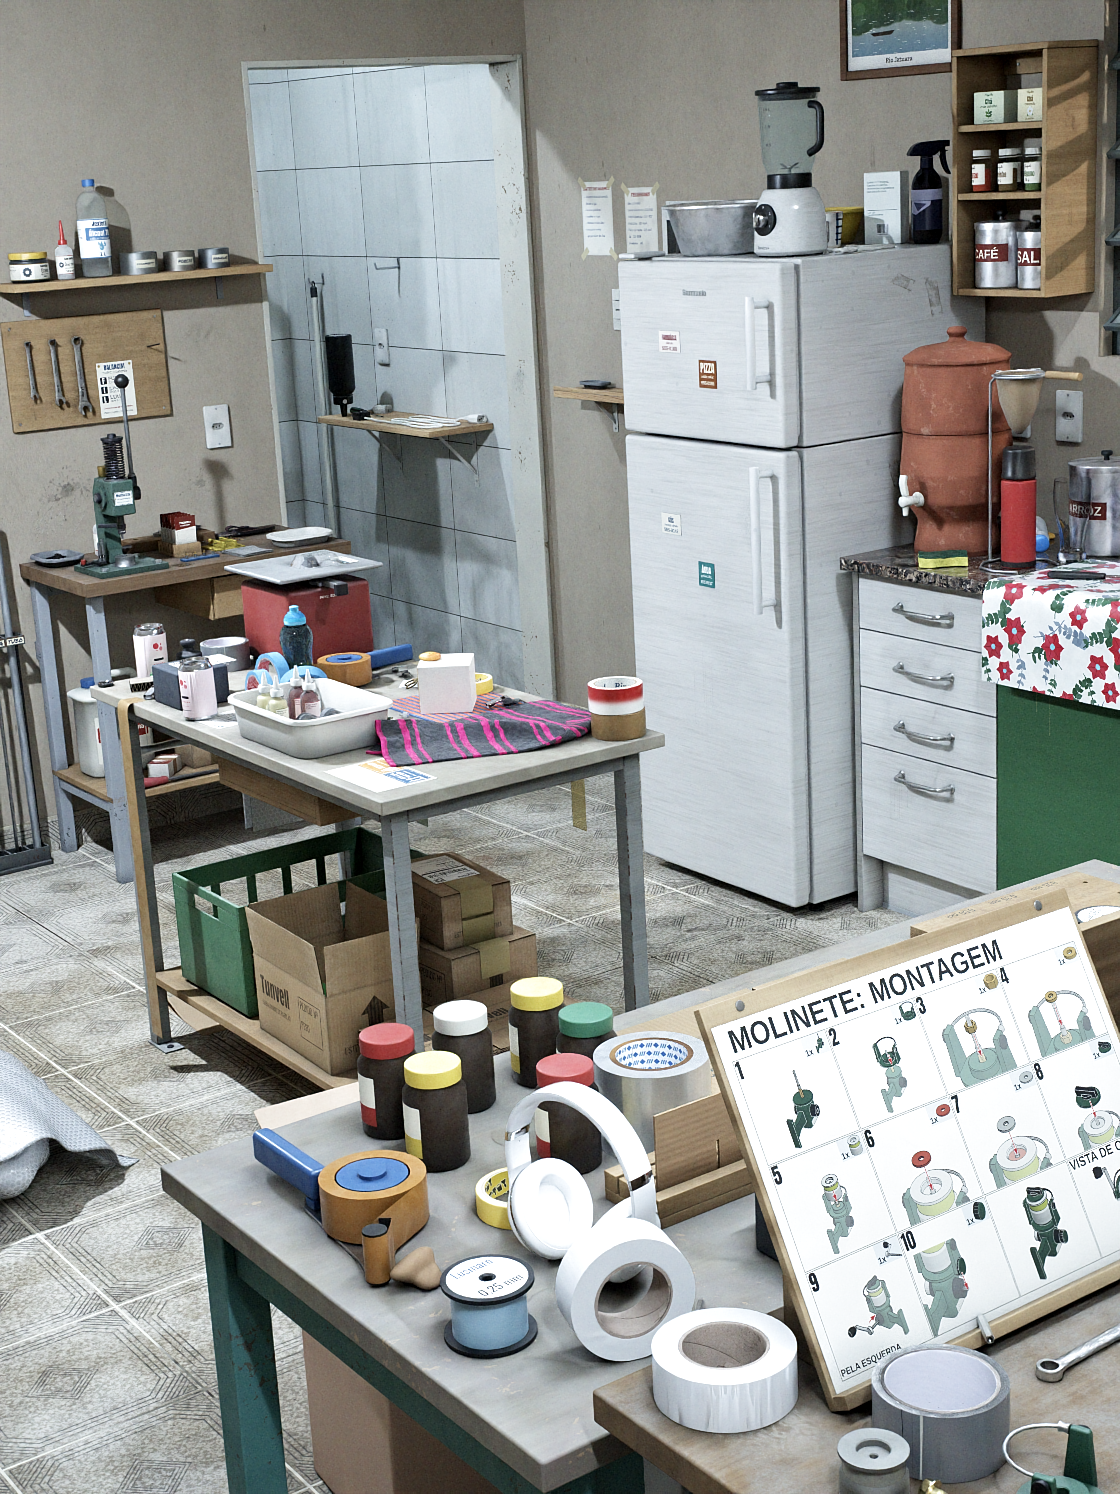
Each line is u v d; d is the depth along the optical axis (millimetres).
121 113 5870
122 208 5921
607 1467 1887
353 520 7978
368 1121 2382
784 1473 1649
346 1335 2044
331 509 7996
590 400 6408
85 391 5927
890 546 5203
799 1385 1763
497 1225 2172
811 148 4916
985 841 4919
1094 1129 1930
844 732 5230
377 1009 4143
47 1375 3471
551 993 2467
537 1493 1851
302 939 4084
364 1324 2010
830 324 4963
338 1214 2146
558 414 6794
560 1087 2041
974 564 4901
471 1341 1948
